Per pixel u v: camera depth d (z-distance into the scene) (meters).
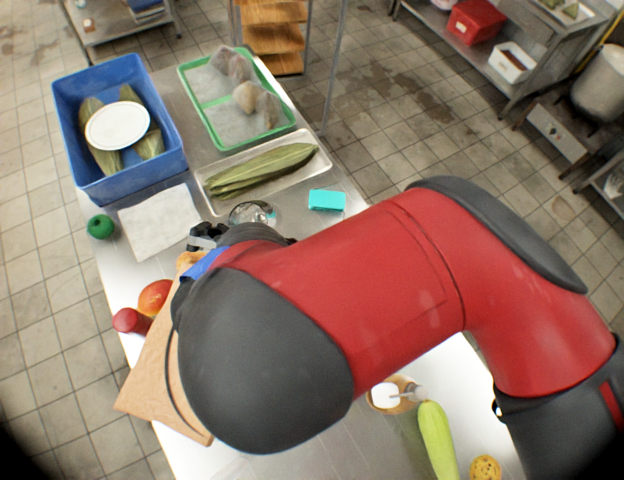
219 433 0.135
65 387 1.410
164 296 0.856
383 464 0.746
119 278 0.912
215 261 0.229
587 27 1.890
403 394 0.690
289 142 1.201
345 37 2.852
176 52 2.585
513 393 0.167
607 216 2.167
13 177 1.920
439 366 0.871
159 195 1.049
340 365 0.141
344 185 1.131
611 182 2.078
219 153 1.152
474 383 0.854
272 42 2.341
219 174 1.083
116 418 1.377
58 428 1.315
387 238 0.164
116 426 1.360
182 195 1.053
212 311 0.151
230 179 1.054
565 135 2.119
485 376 0.865
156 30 2.708
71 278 1.666
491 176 2.241
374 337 0.149
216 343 0.139
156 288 0.860
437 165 2.245
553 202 2.182
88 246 1.761
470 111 2.537
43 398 1.369
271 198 1.082
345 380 0.143
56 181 1.936
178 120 1.208
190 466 0.709
